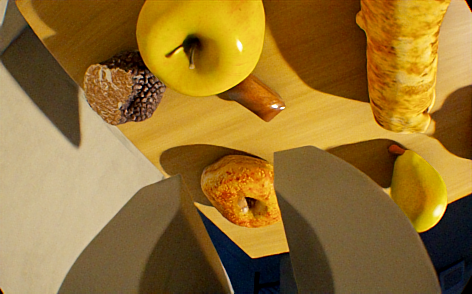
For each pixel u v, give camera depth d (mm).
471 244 1930
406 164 261
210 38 155
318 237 55
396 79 176
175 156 312
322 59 226
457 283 1956
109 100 213
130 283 55
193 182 338
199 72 172
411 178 257
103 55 237
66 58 240
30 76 591
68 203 607
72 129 676
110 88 208
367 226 53
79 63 243
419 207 251
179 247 76
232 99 238
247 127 279
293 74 238
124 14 212
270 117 245
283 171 83
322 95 249
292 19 207
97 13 211
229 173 282
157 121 282
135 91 206
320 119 266
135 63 207
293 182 76
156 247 66
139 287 54
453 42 195
